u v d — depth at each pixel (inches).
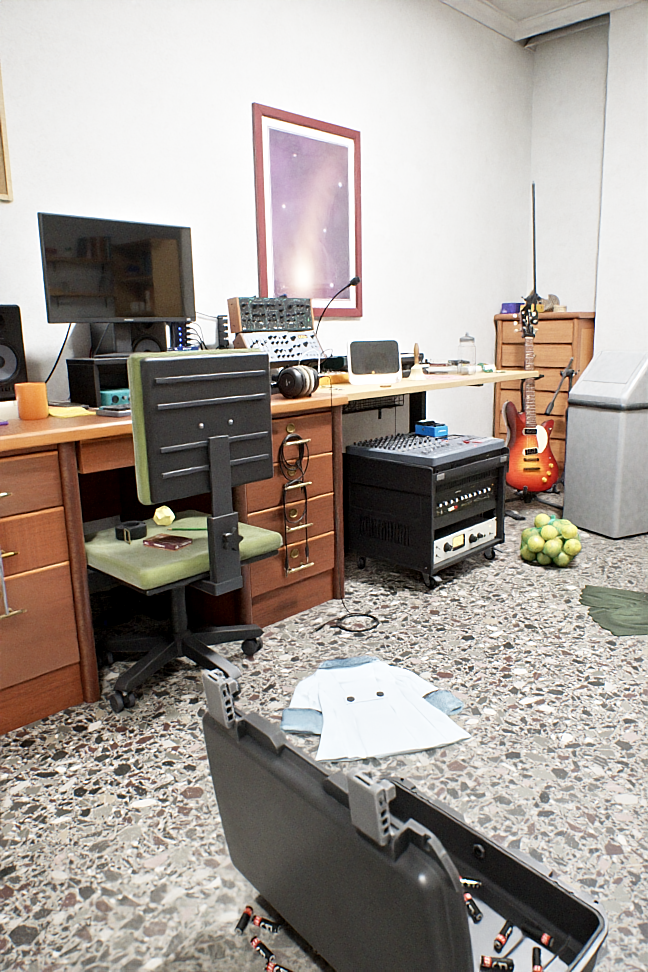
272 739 36.48
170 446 64.44
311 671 80.02
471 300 170.80
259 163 118.07
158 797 58.60
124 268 87.72
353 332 141.89
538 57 175.80
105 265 85.84
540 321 170.13
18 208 91.77
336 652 84.62
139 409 62.91
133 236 87.99
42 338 96.54
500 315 176.37
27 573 67.45
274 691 75.73
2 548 65.39
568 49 170.30
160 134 105.07
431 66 148.20
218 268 116.08
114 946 44.05
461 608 96.97
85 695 73.81
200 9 106.87
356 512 110.46
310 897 36.80
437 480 99.53
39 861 51.48
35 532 67.51
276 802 36.53
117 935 44.89
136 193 103.62
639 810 55.44
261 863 40.70
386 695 73.06
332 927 35.81
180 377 64.05
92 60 95.99
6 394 83.58
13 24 87.96
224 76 111.70
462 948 29.23
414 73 144.58
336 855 33.07
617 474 122.87
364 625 92.18
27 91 90.42
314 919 37.26
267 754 36.83
